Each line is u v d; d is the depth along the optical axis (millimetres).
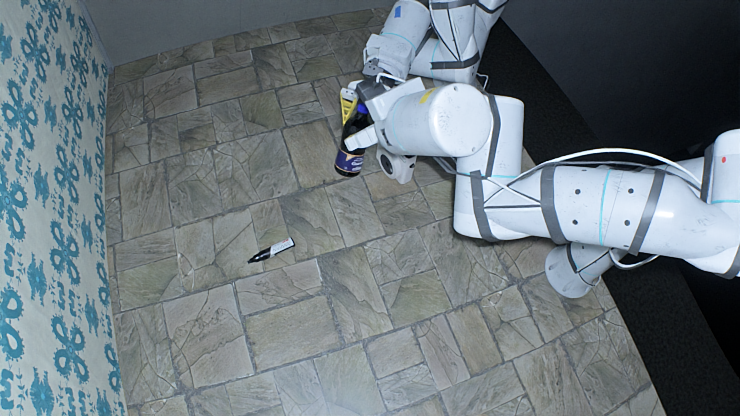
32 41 805
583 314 1041
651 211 432
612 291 2043
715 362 1826
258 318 1003
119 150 1238
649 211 433
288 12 2768
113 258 1055
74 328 751
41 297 657
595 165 2477
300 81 1416
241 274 1058
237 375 930
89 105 1157
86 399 695
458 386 942
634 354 981
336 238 1124
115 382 854
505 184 592
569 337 1008
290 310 1019
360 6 2921
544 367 967
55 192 824
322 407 905
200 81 1402
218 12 2568
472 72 981
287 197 1180
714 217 398
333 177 1221
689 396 1734
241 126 1303
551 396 929
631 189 458
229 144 1265
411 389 935
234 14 2628
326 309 1025
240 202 1164
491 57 2932
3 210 598
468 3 861
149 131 1281
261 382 926
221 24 2656
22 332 563
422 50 984
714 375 1788
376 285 1063
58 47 959
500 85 2780
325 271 1075
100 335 864
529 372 961
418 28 923
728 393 1737
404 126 596
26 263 636
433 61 978
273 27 1569
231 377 926
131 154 1232
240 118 1320
